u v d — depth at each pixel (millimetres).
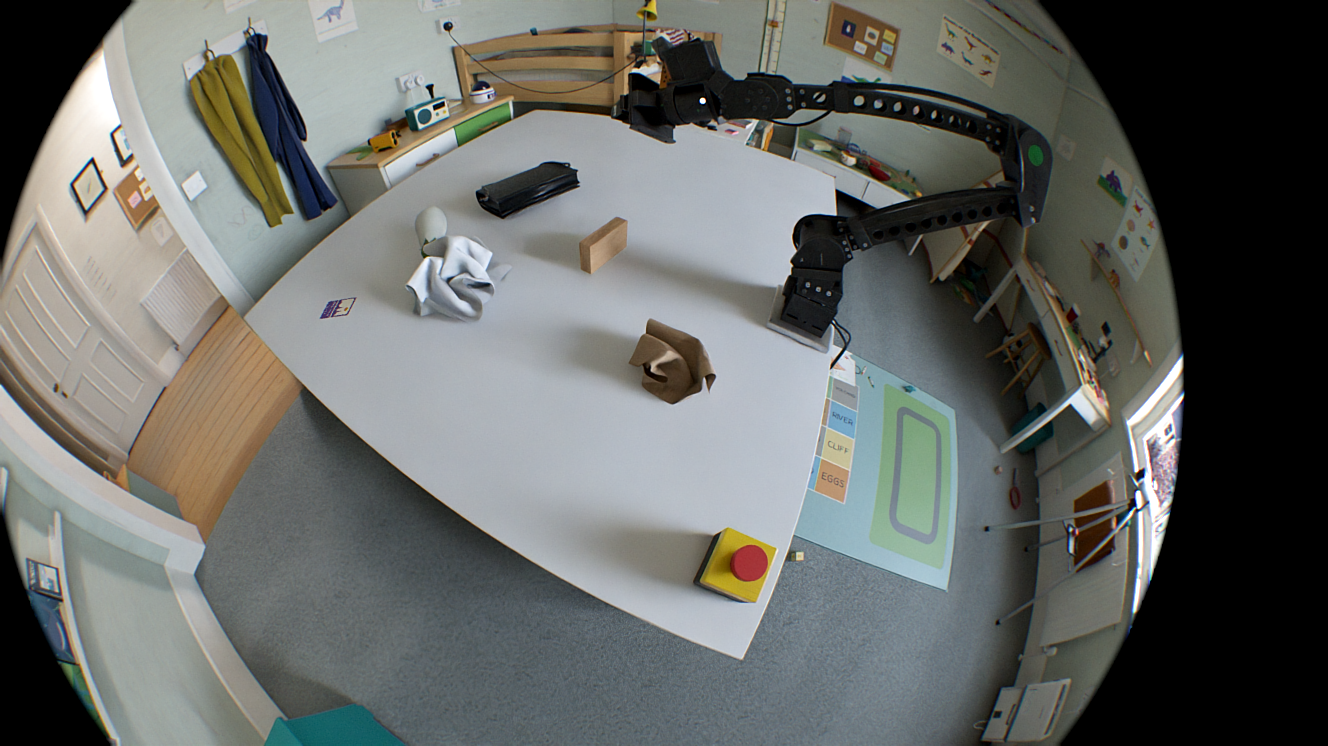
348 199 1262
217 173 698
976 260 1948
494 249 731
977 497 1025
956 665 630
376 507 1205
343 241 826
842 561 1015
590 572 398
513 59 1283
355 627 948
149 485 939
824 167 1944
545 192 795
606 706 833
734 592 328
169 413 1475
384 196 952
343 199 1279
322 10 613
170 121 384
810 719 709
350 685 818
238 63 489
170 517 899
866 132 1969
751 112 338
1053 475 819
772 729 718
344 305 670
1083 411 547
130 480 779
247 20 376
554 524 431
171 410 1488
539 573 1085
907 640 783
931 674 658
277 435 1378
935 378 1403
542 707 835
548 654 937
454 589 1052
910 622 821
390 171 1064
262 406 1474
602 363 559
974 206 250
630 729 783
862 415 1321
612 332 591
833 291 476
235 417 1441
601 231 640
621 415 510
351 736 569
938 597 840
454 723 786
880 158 2065
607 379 543
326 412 1441
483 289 629
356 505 1207
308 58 738
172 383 1629
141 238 1030
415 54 1153
